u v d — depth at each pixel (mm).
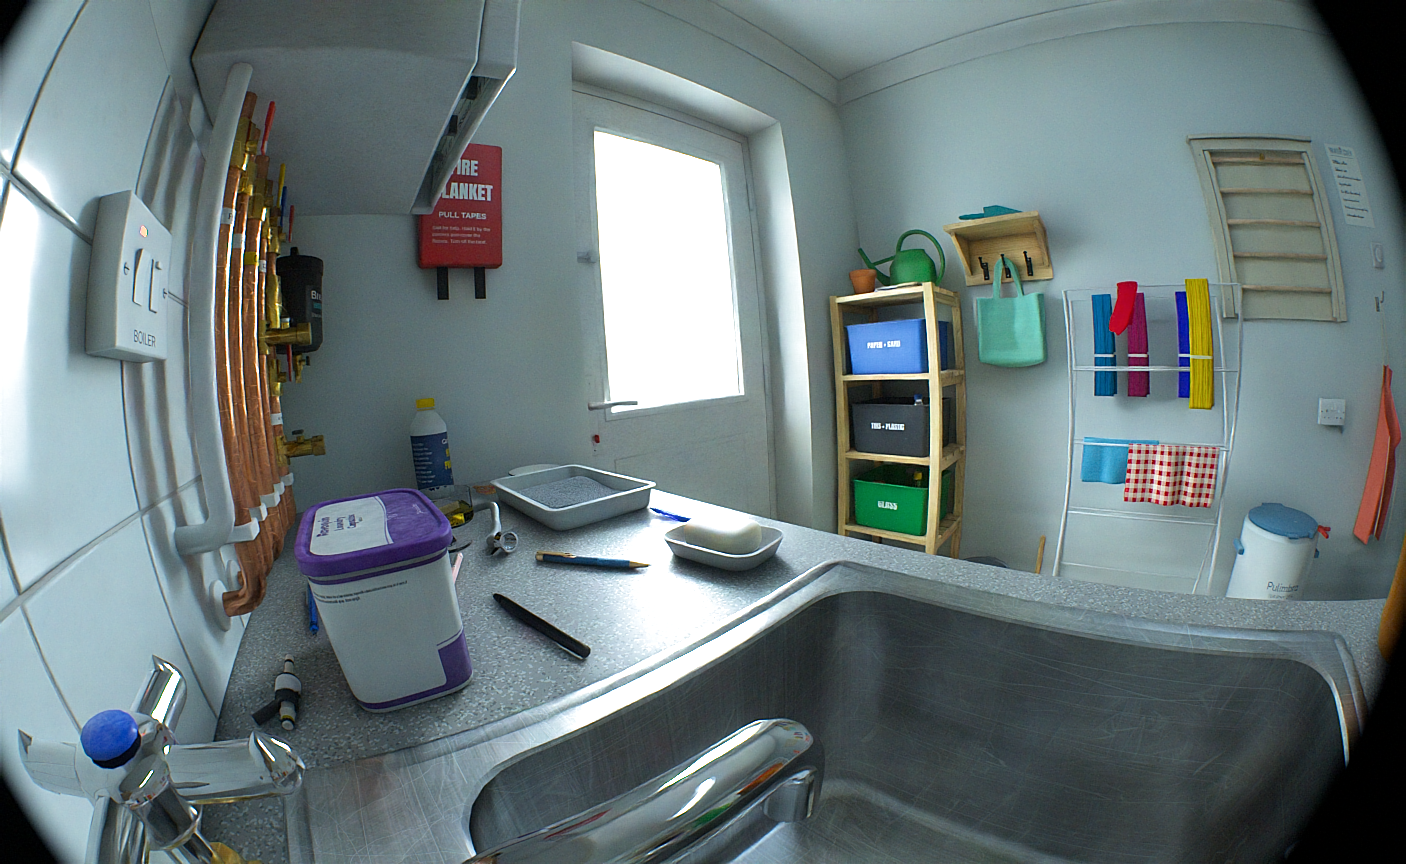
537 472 837
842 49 1472
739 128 1620
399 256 809
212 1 134
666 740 263
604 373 1317
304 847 101
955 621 306
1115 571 1133
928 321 1383
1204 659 134
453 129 449
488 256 891
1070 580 296
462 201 846
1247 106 404
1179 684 146
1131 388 1037
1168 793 117
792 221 1602
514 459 986
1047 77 1064
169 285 207
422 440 770
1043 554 1383
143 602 126
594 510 624
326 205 499
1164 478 837
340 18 219
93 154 72
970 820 261
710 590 407
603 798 231
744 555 425
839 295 1786
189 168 207
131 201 108
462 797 165
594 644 326
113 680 72
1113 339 1086
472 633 339
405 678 234
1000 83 1226
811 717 368
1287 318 507
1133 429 1087
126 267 115
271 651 264
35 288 51
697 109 1463
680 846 74
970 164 1433
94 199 85
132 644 101
